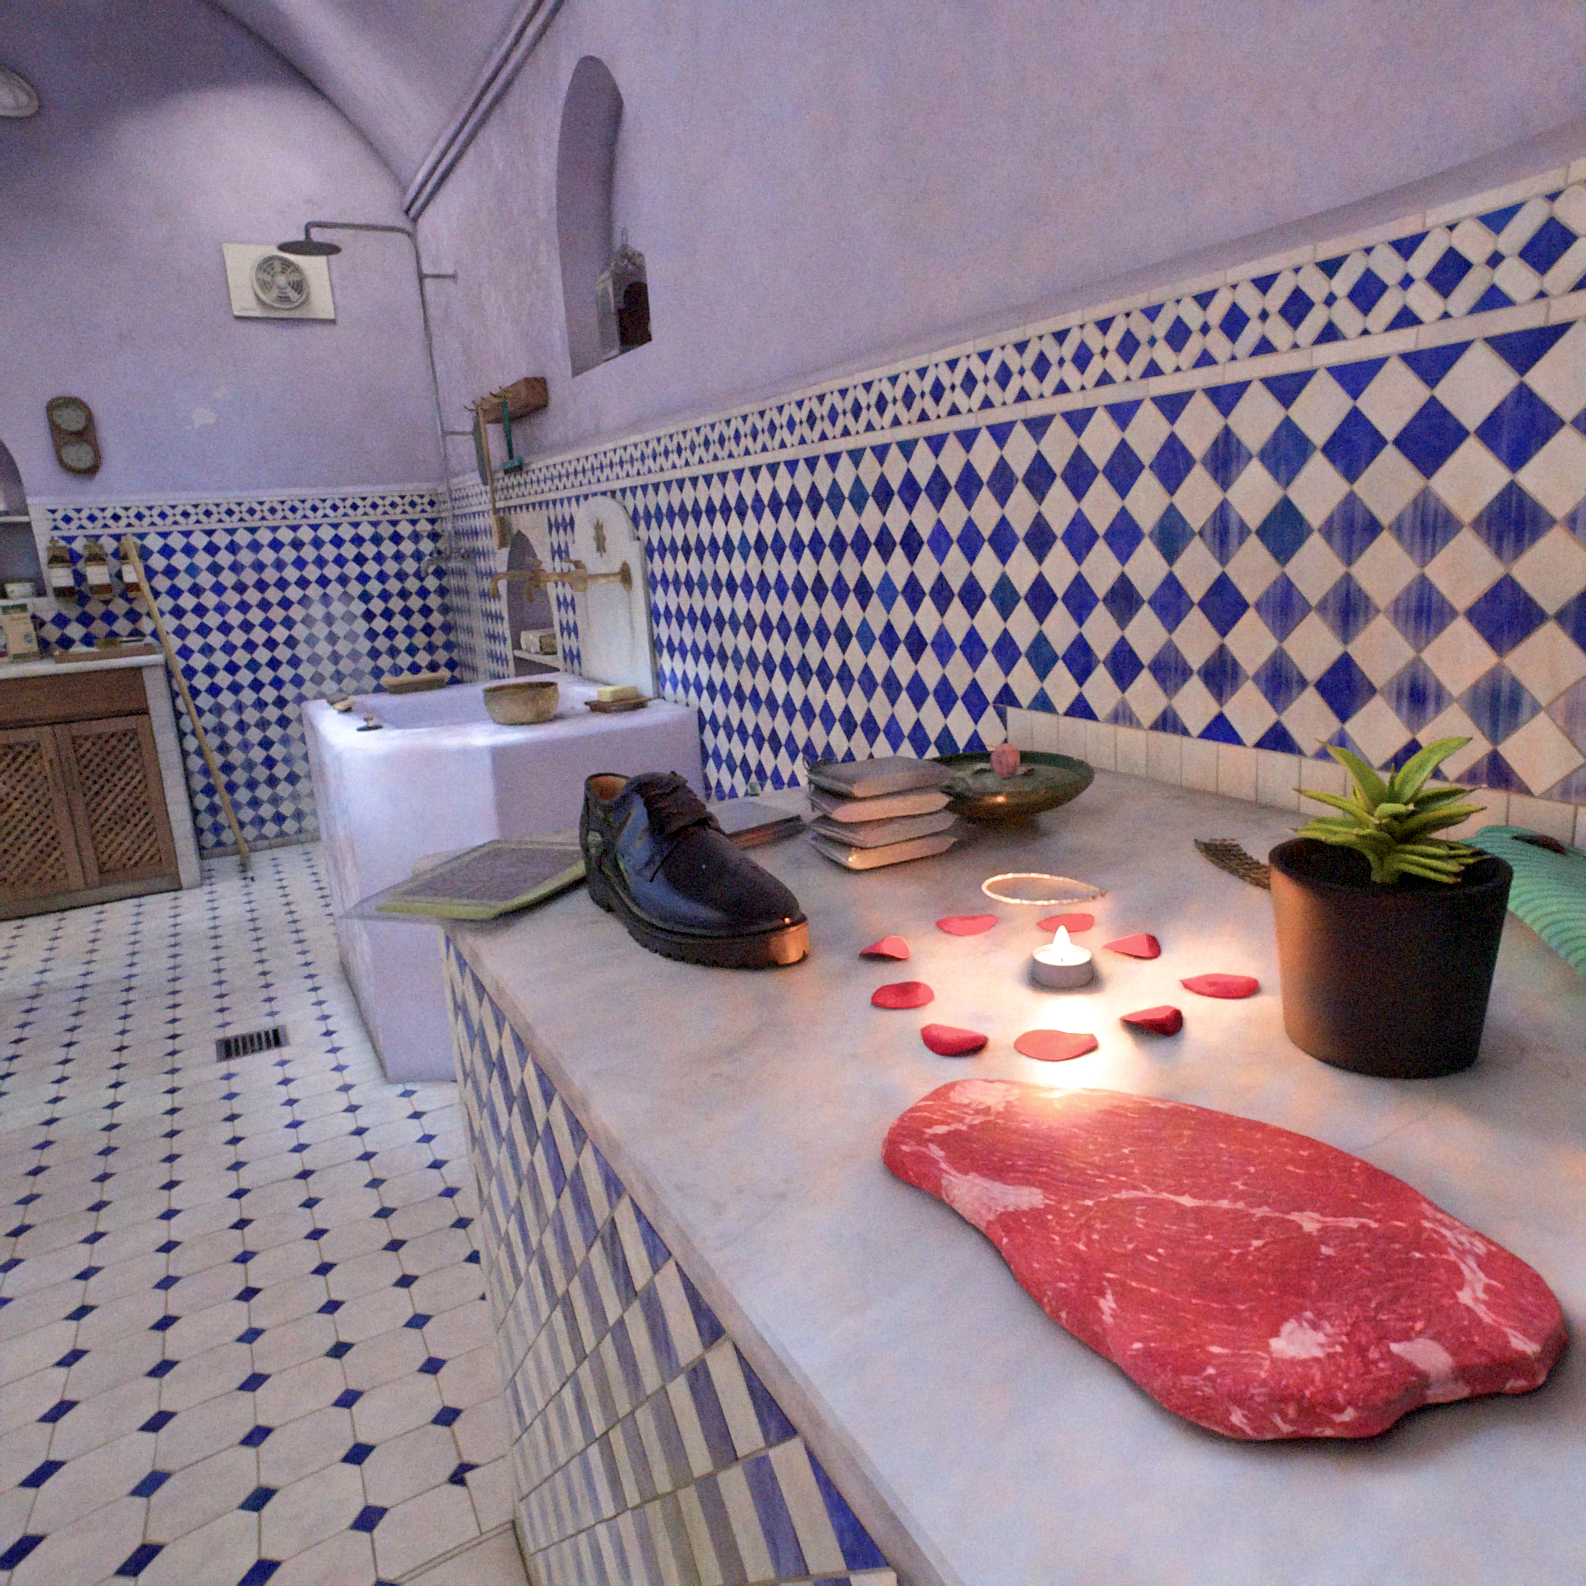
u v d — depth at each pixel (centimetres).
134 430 405.8
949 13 149.1
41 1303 180.5
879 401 167.2
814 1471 46.7
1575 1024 66.0
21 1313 178.9
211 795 432.7
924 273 162.1
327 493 435.4
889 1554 37.7
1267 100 110.6
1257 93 111.4
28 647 383.2
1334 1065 62.7
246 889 392.5
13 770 369.0
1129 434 125.1
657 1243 62.1
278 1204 201.2
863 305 176.9
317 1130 226.0
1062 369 132.6
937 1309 45.7
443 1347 162.8
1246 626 115.1
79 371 396.2
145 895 396.0
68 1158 222.2
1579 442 85.9
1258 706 115.3
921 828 104.0
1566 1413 39.6
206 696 426.8
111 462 404.1
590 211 298.8
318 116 417.8
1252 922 84.6
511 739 230.3
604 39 250.0
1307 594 108.3
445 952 113.7
